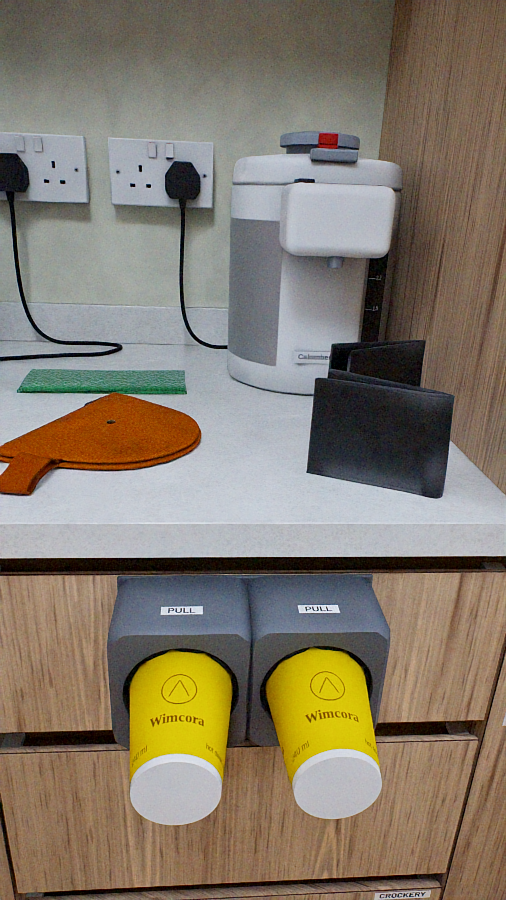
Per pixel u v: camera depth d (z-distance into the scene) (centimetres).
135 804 36.6
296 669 42.4
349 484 51.5
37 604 47.8
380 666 44.1
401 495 49.9
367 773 37.0
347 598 45.5
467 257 58.4
